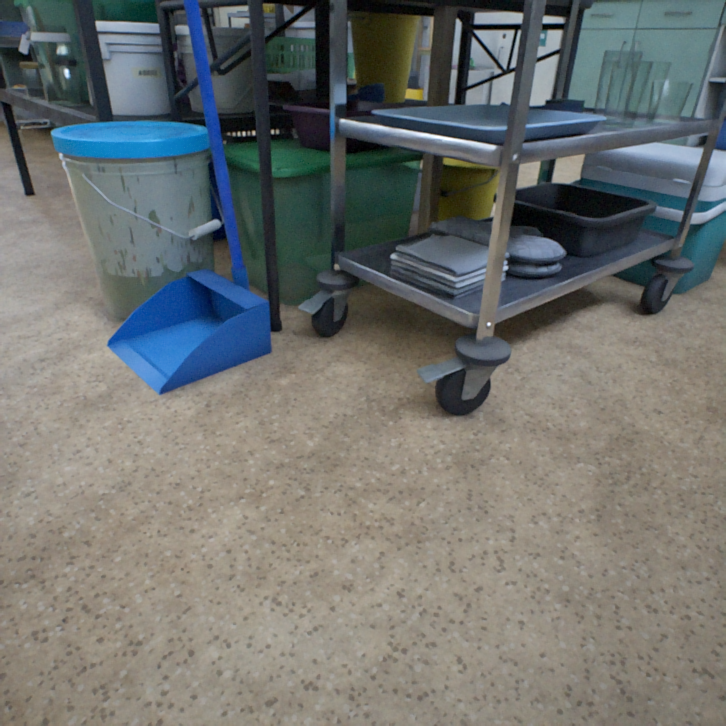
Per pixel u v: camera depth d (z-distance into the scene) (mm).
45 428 899
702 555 706
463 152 810
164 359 1099
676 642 600
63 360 1090
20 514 735
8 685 541
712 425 957
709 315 1368
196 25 903
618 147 964
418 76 4760
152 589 640
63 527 718
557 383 1065
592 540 723
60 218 1953
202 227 1179
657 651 590
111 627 597
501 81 3967
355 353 1148
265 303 1080
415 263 1019
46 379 1028
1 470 809
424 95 4463
